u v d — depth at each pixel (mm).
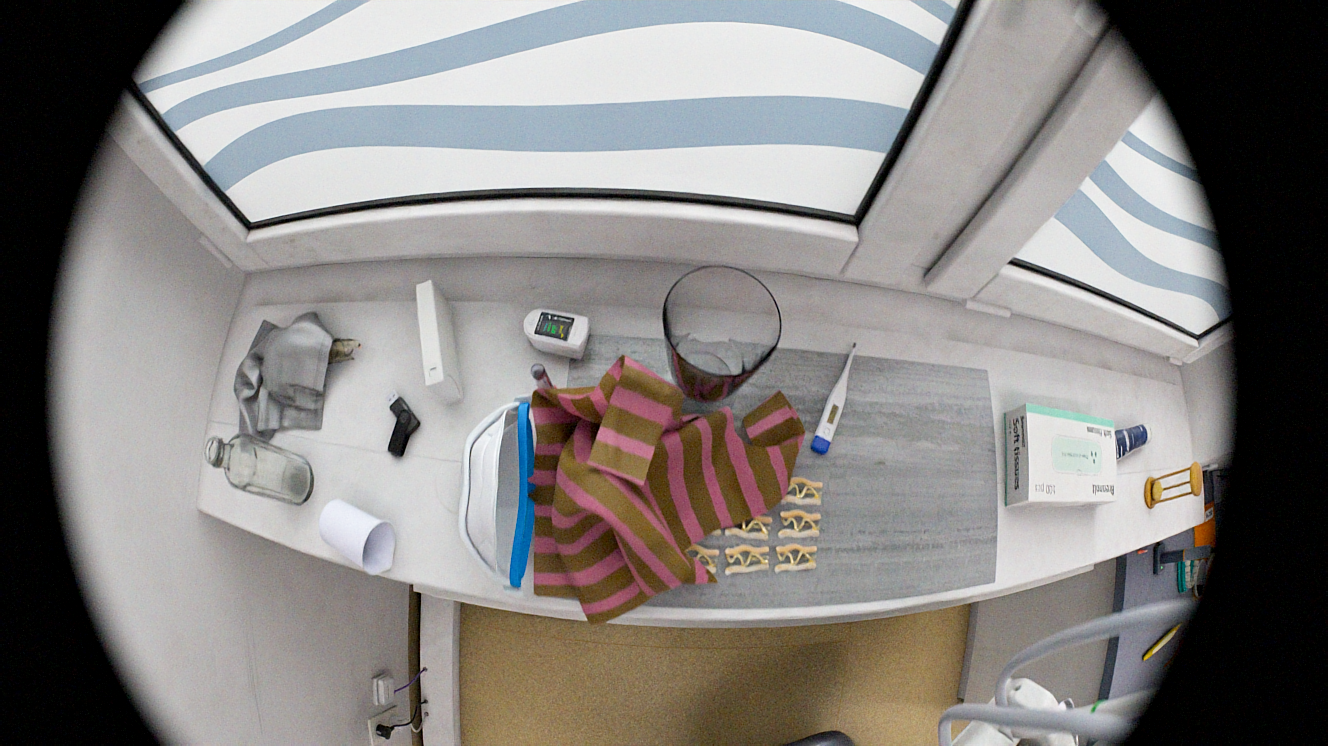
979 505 452
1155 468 451
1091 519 437
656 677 1230
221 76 216
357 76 270
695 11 237
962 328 518
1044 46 156
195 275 429
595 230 447
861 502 458
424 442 477
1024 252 402
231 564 508
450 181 412
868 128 311
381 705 921
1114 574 623
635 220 429
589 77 300
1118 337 464
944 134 268
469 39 257
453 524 452
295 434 477
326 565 800
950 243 422
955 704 1142
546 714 1188
